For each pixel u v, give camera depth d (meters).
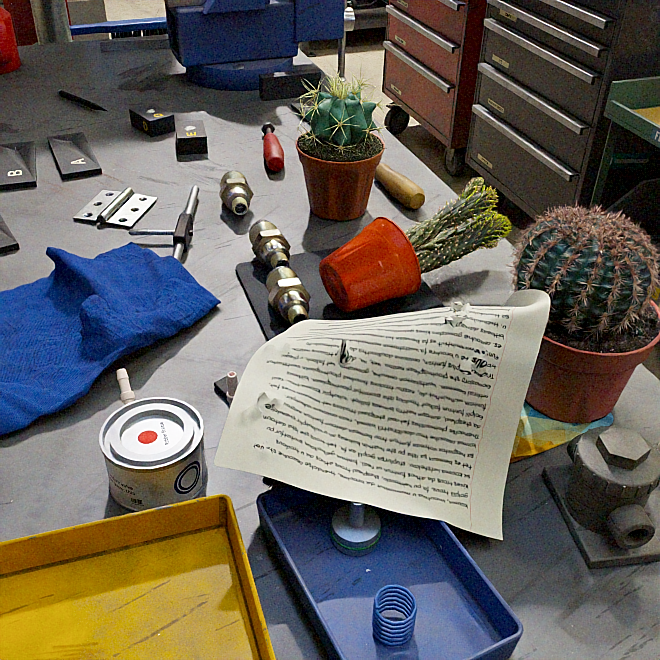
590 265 0.567
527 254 0.599
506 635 0.482
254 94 1.259
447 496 0.548
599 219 0.605
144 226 0.904
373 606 0.504
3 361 0.695
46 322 0.741
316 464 0.534
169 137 1.112
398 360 0.557
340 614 0.499
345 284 0.725
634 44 2.013
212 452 0.616
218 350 0.721
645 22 1.985
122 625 0.489
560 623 0.502
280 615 0.502
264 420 0.535
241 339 0.735
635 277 0.570
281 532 0.550
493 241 0.791
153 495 0.552
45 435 0.627
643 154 2.247
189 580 0.517
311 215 0.935
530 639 0.492
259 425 0.533
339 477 0.534
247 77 1.259
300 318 0.732
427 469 0.554
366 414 0.561
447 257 0.773
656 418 0.661
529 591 0.521
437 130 2.993
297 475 0.523
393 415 0.557
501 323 0.549
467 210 0.770
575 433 0.640
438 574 0.525
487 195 0.778
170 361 0.707
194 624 0.491
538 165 2.414
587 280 0.564
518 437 0.634
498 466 0.562
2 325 0.737
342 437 0.553
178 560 0.529
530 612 0.508
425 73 2.937
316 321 0.643
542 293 0.568
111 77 1.308
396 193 0.955
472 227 0.798
